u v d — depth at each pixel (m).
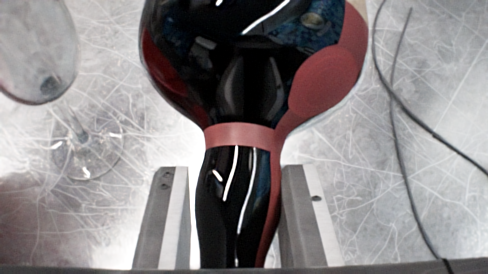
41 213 0.435
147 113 0.464
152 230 0.127
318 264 0.115
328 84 0.151
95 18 0.502
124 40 0.491
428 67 0.473
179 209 0.135
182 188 0.145
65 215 0.434
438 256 0.410
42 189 0.442
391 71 0.469
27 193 0.441
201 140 0.454
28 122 0.465
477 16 0.492
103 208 0.435
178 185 0.146
